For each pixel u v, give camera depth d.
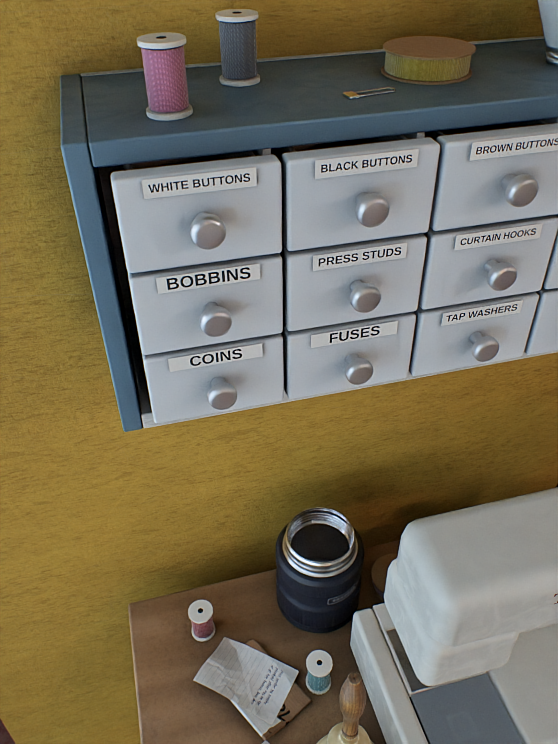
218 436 0.786
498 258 0.499
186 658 0.800
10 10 0.476
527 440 0.949
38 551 0.827
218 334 0.448
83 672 1.017
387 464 0.900
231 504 0.867
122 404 0.516
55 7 0.482
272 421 0.794
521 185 0.438
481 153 0.438
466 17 0.562
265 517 0.902
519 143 0.441
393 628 0.746
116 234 0.590
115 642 0.990
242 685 0.764
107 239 0.452
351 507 0.938
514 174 0.457
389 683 0.697
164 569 0.914
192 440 0.779
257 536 0.923
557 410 0.924
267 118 0.420
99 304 0.457
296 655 0.801
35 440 0.719
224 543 0.913
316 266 0.459
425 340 0.531
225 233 0.406
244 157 0.416
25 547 0.817
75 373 0.680
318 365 0.518
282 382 0.519
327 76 0.494
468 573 0.553
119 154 0.399
